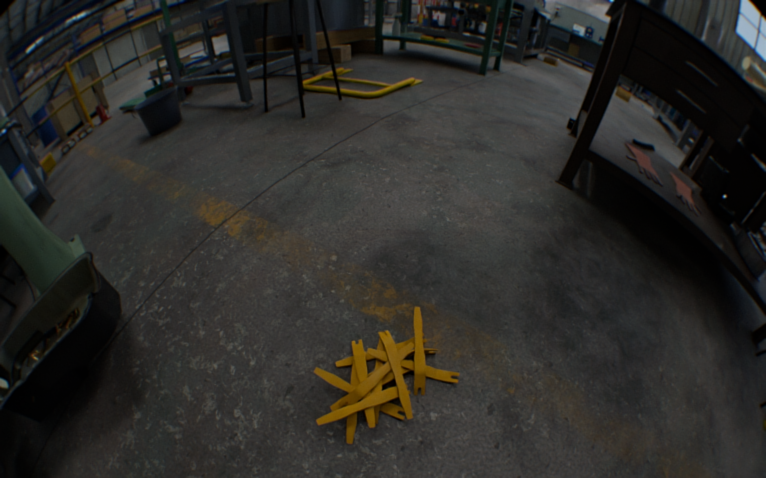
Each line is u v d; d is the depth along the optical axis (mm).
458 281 653
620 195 923
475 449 478
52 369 352
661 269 724
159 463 433
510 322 604
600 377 541
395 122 1063
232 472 444
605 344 581
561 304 632
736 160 594
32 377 310
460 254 693
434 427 498
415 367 527
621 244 761
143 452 439
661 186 705
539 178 901
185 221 758
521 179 884
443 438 488
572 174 844
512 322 605
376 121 1065
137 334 568
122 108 1715
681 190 727
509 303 628
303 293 629
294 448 474
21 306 600
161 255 691
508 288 648
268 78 1554
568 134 1187
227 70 1942
